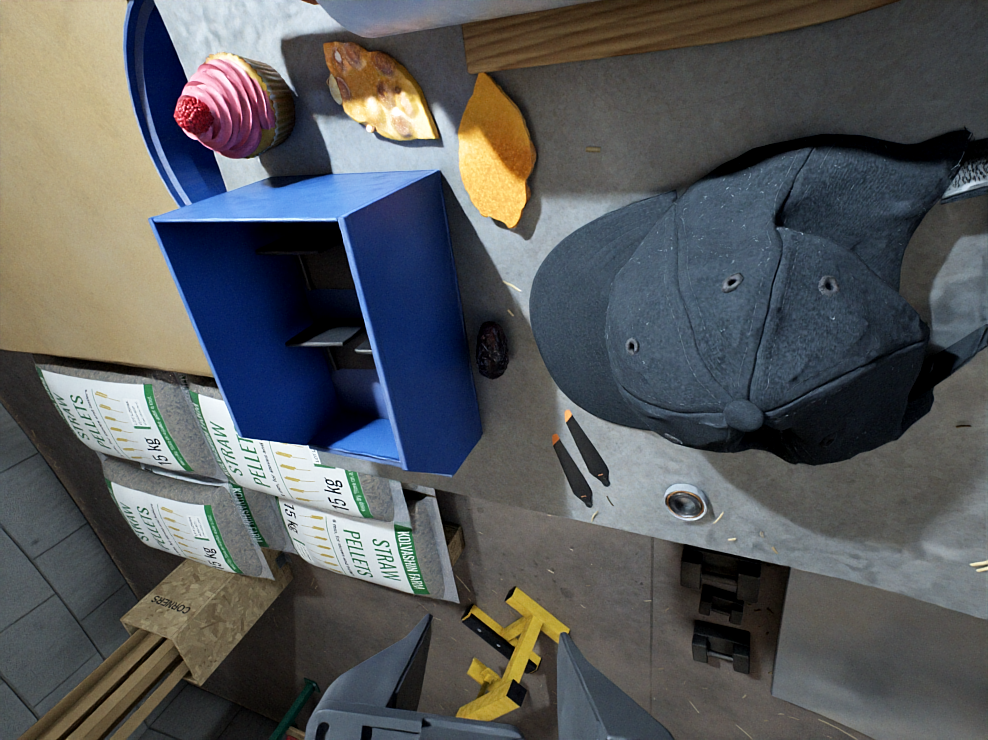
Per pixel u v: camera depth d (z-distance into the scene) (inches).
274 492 61.17
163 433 65.58
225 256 16.23
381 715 6.33
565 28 11.13
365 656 107.31
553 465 18.77
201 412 60.23
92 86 39.82
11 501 117.29
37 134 44.39
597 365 15.43
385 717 6.31
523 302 16.14
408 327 14.50
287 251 16.19
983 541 14.37
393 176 15.01
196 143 34.94
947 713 55.45
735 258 10.61
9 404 113.21
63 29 38.37
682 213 12.30
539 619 76.44
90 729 76.73
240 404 17.23
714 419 10.86
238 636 92.79
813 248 10.26
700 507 16.82
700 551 58.60
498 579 78.72
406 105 14.26
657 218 13.04
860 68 10.81
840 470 14.81
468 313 17.11
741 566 56.24
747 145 12.05
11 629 121.94
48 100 42.12
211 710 150.53
